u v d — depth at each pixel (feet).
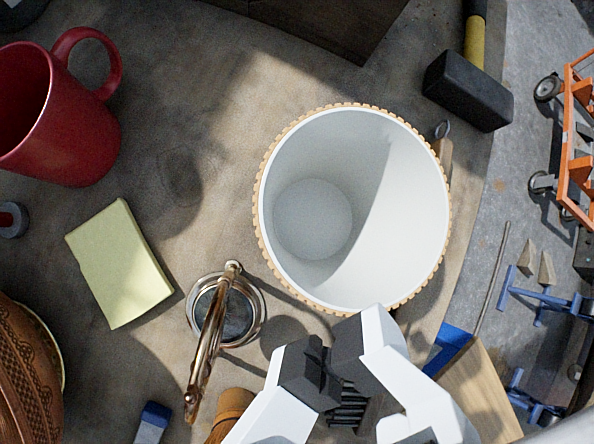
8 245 0.608
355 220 0.756
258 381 0.728
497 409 1.338
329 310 0.395
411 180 0.504
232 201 0.731
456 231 0.847
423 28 0.859
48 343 0.610
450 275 0.839
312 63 0.779
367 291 0.474
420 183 0.484
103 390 0.648
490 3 0.943
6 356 0.357
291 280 0.386
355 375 0.202
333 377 0.252
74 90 0.442
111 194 0.675
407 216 0.537
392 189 0.569
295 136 0.415
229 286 0.488
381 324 0.205
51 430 0.401
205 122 0.723
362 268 0.585
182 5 0.714
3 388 0.318
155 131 0.699
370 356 0.183
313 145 0.519
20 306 0.600
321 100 0.780
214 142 0.726
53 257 0.638
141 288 0.647
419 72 0.844
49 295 0.631
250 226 0.737
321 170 0.693
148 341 0.680
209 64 0.727
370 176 0.612
